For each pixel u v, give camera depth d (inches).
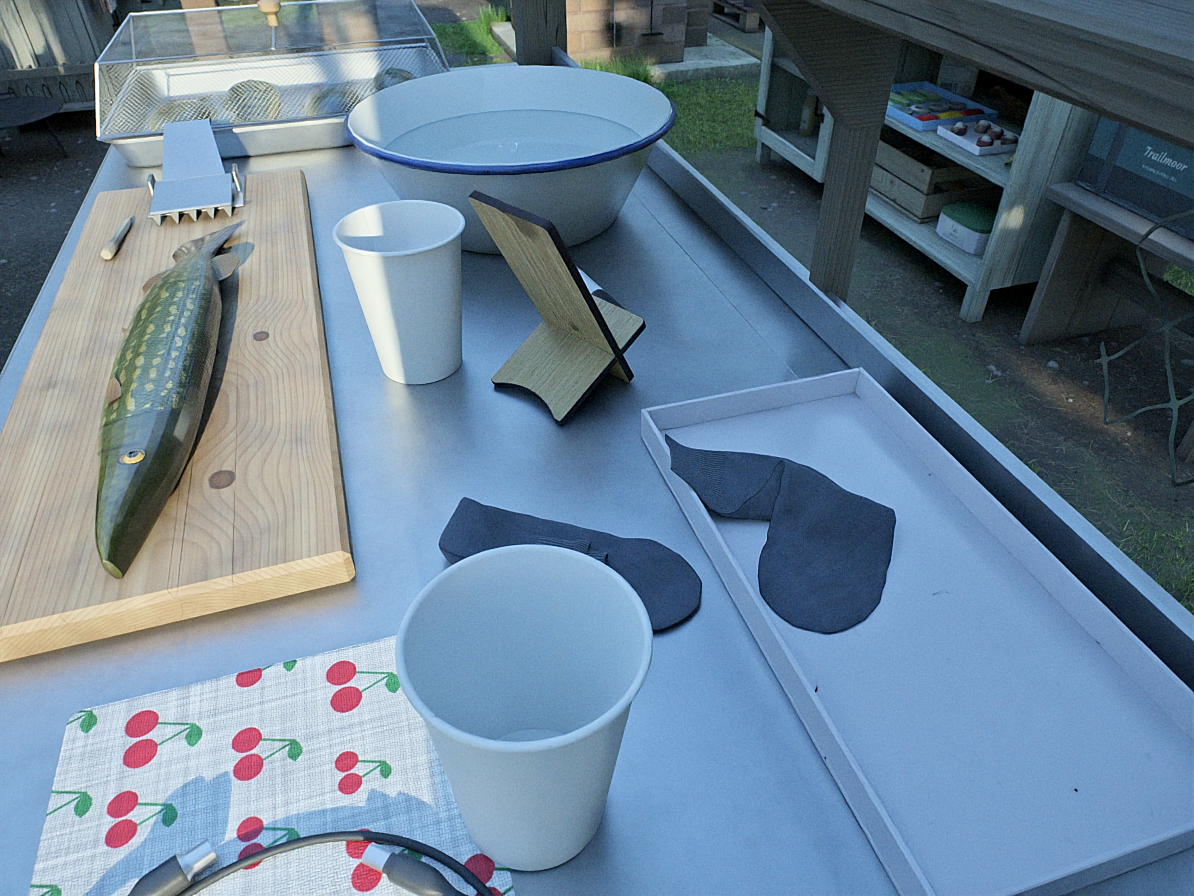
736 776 14.39
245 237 29.99
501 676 13.95
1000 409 79.76
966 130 93.58
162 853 13.42
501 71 35.84
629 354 25.19
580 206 29.20
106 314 25.65
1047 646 16.27
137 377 19.93
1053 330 88.43
